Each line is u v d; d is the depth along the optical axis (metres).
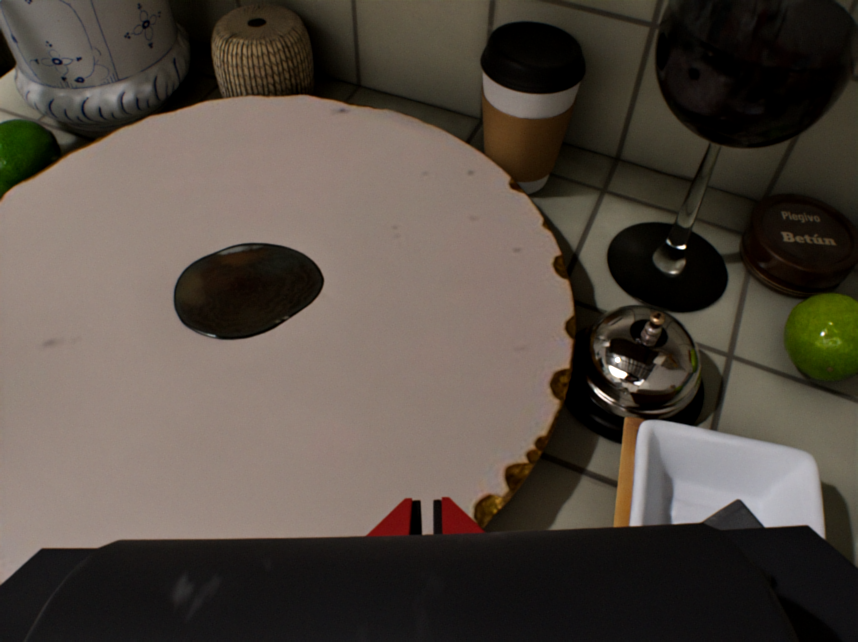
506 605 0.054
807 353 0.383
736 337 0.426
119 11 0.474
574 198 0.501
